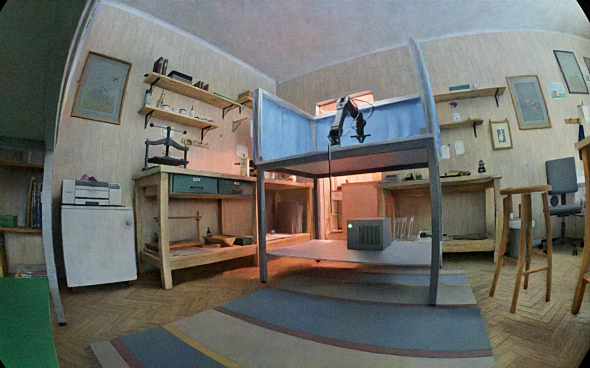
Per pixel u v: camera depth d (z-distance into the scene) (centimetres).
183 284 160.9
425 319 91.9
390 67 270.8
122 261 135.9
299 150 239.3
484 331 66.4
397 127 205.6
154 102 206.3
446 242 180.5
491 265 148.5
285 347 82.5
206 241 222.1
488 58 197.3
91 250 118.4
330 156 146.2
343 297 135.5
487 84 201.4
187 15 204.2
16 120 43.5
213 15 211.7
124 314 96.8
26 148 61.1
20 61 21.9
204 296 139.8
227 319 107.4
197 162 248.3
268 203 341.4
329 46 281.0
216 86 274.0
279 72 346.5
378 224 165.2
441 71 233.6
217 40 256.9
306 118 253.7
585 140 41.7
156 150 208.4
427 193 236.8
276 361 72.5
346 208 365.2
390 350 72.8
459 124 215.4
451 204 226.4
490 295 94.0
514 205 183.8
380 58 278.4
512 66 179.4
